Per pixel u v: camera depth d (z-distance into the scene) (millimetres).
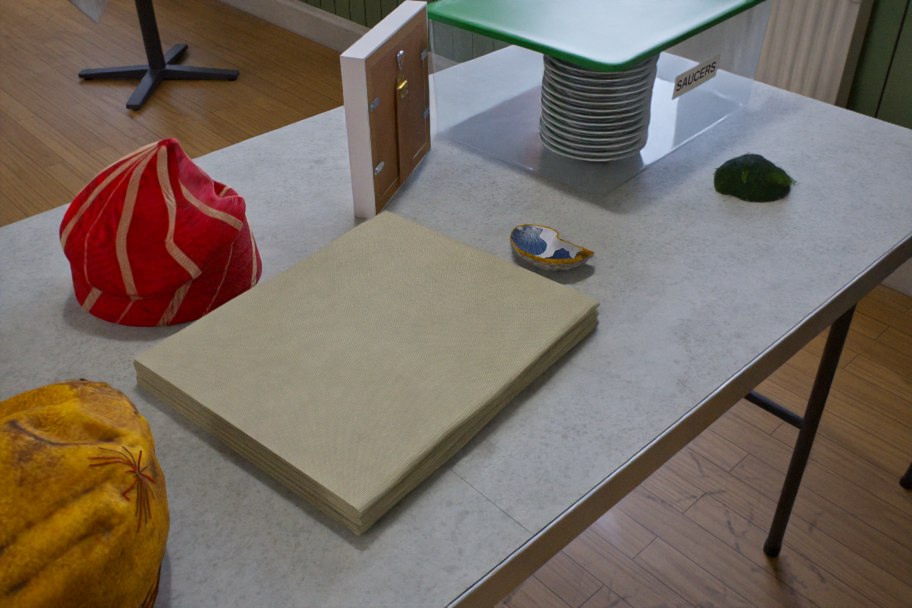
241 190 1131
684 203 1095
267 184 1143
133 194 859
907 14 1943
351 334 835
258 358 809
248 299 882
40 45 3671
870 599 1495
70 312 923
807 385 1932
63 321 911
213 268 897
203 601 639
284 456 709
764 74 2157
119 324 906
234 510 707
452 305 871
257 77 3373
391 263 932
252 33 3767
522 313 860
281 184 1143
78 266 873
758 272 972
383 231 985
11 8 4063
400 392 769
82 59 3539
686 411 795
